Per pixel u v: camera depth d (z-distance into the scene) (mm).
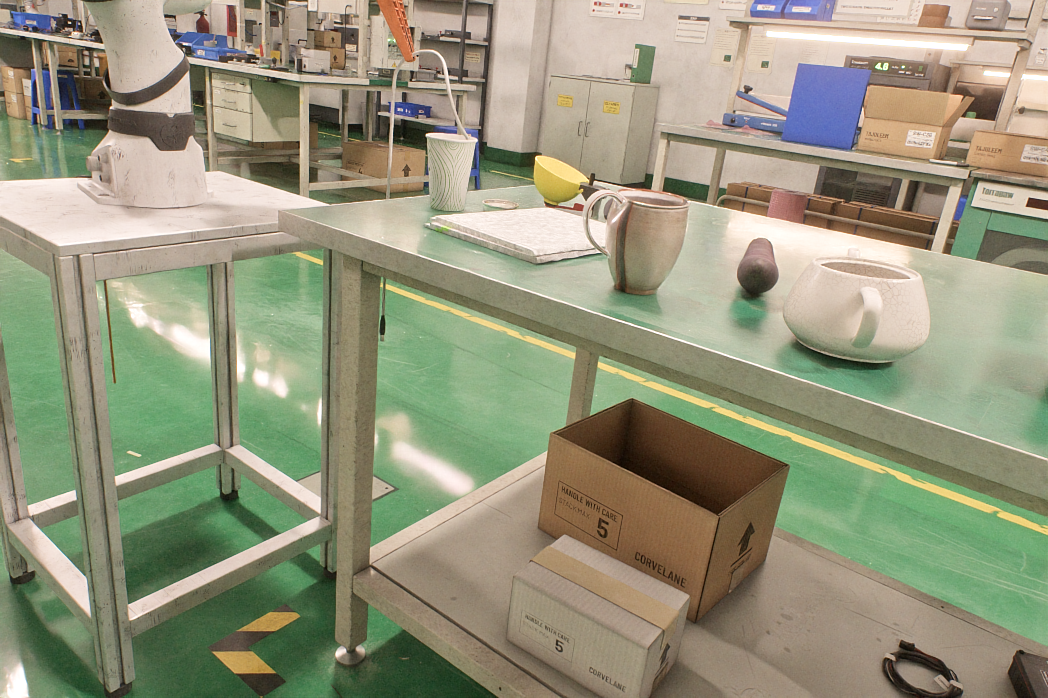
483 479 1939
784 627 1229
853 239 1311
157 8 1072
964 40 3127
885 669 1154
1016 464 562
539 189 1260
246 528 1648
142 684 1235
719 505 1438
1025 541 1926
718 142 3365
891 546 1842
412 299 3264
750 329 769
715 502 1443
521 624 1109
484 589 1241
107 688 1187
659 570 1240
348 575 1248
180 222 1095
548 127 7092
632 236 807
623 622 1025
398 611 1185
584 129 6858
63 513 1437
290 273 3437
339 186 4798
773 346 727
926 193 5678
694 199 6785
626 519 1265
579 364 1682
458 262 898
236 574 1314
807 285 709
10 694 1191
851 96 3109
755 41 6202
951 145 4895
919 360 732
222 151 5502
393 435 2109
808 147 3097
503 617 1183
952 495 2113
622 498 1262
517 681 1067
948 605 1330
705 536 1166
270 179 5574
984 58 5274
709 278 950
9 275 3024
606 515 1294
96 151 1202
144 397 2169
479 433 2173
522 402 2399
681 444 1463
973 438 576
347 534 1223
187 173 1188
